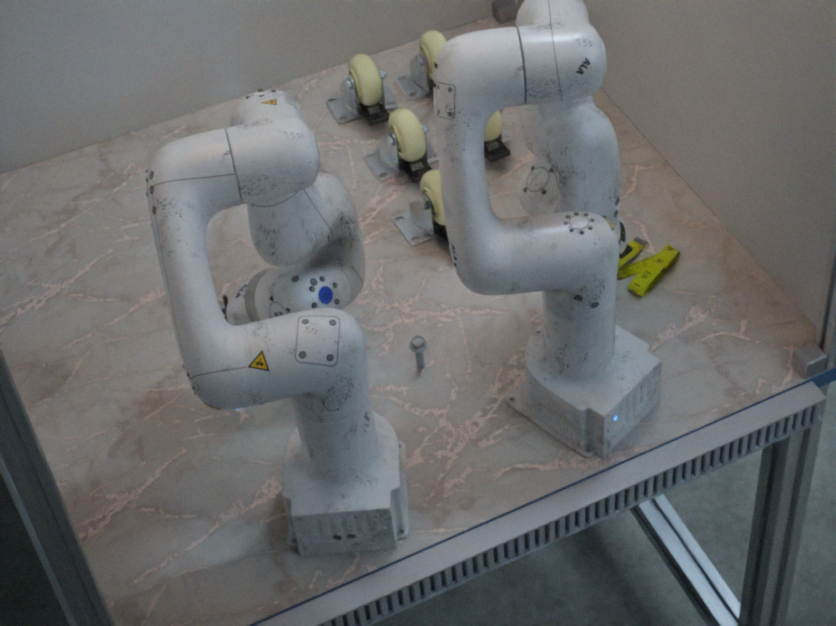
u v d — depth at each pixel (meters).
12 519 2.669
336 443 1.453
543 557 2.556
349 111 2.062
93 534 1.552
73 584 1.303
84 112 2.002
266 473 1.601
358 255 1.639
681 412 1.638
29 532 1.232
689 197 1.902
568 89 1.421
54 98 1.966
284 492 1.490
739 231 1.824
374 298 1.792
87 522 1.564
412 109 2.066
